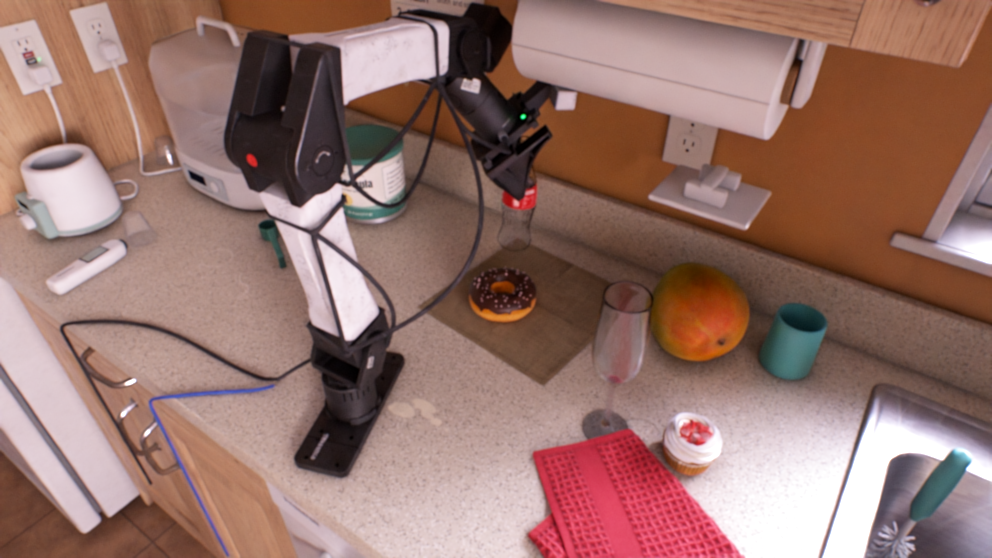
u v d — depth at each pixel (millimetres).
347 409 779
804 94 590
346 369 773
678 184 783
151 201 1219
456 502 722
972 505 766
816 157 823
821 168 827
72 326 969
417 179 781
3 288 1254
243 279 1034
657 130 934
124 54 1253
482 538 688
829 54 754
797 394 845
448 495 729
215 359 895
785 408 827
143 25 1267
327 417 802
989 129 700
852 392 848
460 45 698
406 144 1238
